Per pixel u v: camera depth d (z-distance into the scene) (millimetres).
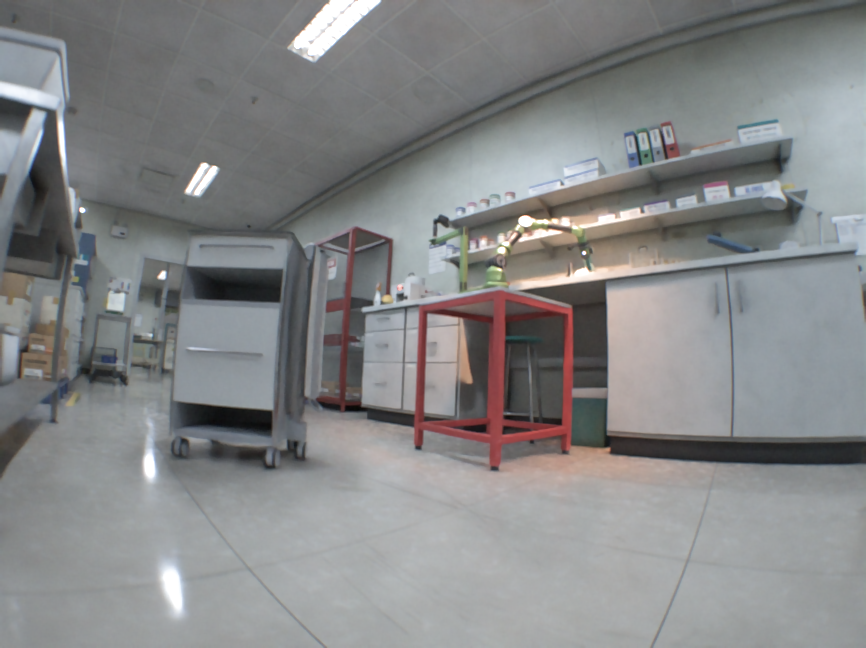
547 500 1073
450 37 2511
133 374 6502
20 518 480
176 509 774
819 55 1385
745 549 587
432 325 2601
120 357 5279
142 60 2394
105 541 531
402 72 2923
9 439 919
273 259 1360
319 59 2723
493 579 610
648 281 1660
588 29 2275
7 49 423
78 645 259
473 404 2491
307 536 755
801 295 1172
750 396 1285
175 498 843
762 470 1147
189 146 3855
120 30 2002
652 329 1625
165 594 434
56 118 526
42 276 1336
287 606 480
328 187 5114
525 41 2490
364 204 4483
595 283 1899
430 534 821
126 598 390
